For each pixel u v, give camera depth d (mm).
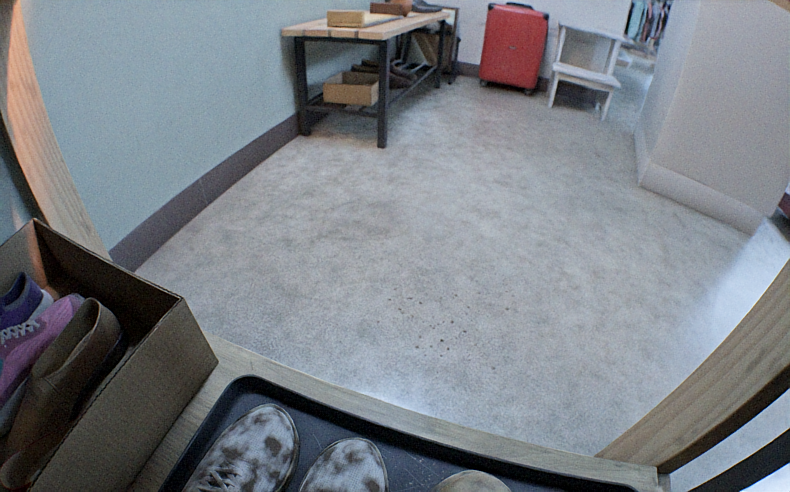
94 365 381
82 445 241
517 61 1968
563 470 356
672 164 1187
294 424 389
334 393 428
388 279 859
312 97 1407
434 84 2041
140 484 310
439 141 1460
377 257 914
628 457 426
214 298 784
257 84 1119
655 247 1006
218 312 755
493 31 1899
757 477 238
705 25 840
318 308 783
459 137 1505
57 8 421
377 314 779
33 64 425
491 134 1557
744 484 253
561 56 2044
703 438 288
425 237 982
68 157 575
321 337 726
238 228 979
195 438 340
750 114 900
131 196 773
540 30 1805
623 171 1398
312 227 994
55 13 422
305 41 1295
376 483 313
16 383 325
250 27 986
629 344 729
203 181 1012
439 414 612
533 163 1366
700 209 1205
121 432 290
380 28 1097
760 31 719
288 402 407
